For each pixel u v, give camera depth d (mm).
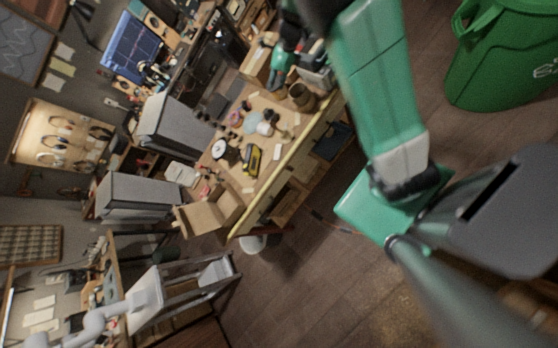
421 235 442
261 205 896
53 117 1903
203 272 1759
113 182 1918
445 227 273
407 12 1480
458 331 96
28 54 1575
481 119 1109
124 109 2270
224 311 1833
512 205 226
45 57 1635
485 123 1096
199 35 1838
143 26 1790
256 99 969
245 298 1734
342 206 557
